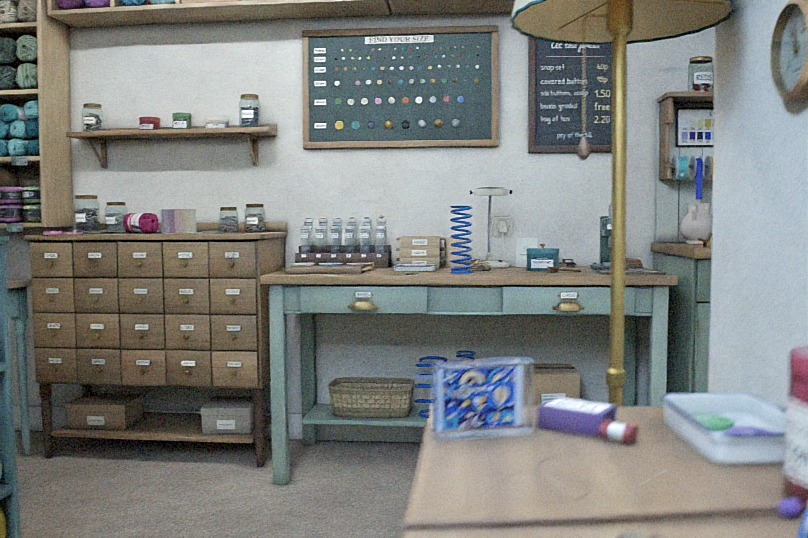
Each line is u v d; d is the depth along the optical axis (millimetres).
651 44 3098
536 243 3088
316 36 3199
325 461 3031
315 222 3271
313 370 3240
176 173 3309
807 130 914
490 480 615
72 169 3349
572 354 3216
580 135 3140
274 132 3209
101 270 2922
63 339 2956
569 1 1326
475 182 3200
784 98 940
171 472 2888
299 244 3283
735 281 1174
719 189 1251
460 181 3205
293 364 3323
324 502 2584
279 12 3114
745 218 1130
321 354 3309
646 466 645
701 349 2568
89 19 3161
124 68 3296
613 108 1188
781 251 996
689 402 792
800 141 934
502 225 3169
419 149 3211
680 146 3099
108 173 3336
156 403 3391
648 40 1327
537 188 3180
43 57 3099
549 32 1326
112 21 3203
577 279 2590
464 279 2623
